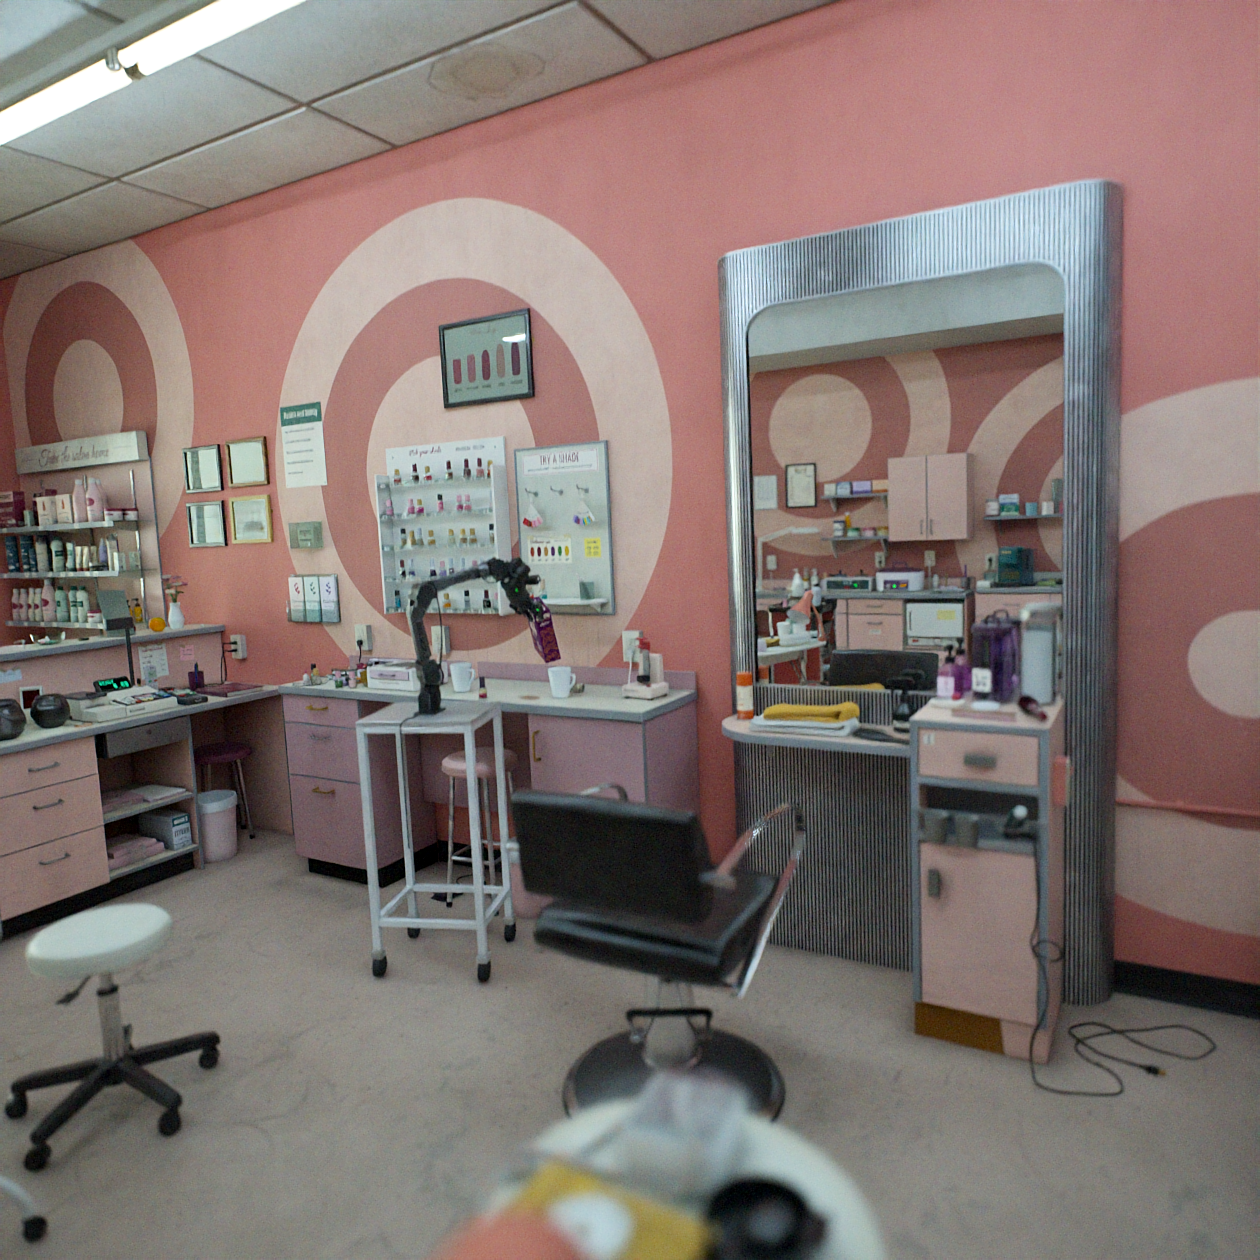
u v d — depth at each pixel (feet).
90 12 9.110
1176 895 8.895
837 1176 3.612
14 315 17.880
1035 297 8.522
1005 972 8.126
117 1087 8.370
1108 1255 6.008
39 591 17.410
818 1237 3.127
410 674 12.007
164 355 15.709
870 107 9.479
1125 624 8.848
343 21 9.450
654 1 9.343
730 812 11.237
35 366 17.717
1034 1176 6.746
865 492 9.521
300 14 9.291
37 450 17.574
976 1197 6.565
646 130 10.762
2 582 18.222
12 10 9.001
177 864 13.696
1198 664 8.582
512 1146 7.329
